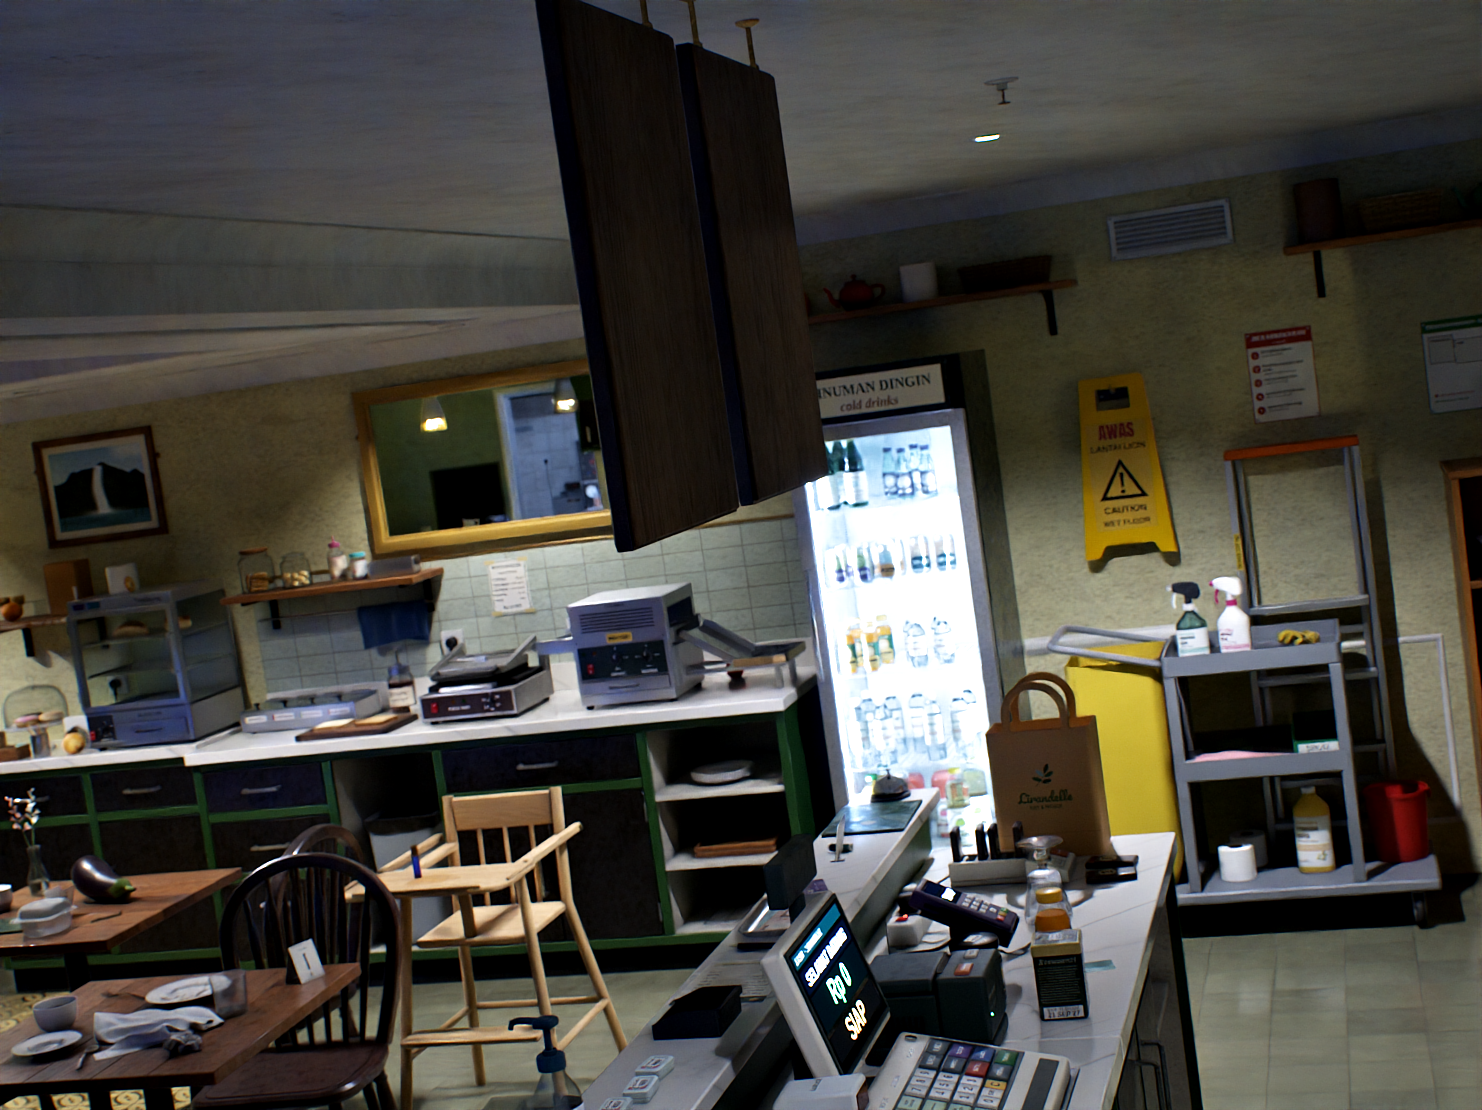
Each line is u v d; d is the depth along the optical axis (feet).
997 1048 9.612
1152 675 21.208
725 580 24.213
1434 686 22.238
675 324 7.927
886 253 23.242
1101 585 23.058
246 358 24.354
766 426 9.028
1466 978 19.074
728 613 24.253
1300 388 22.215
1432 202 21.079
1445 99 19.739
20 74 8.459
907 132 15.739
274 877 17.604
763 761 23.736
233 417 25.670
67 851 25.475
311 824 23.782
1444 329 21.753
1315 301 22.077
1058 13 10.802
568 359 24.405
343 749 23.443
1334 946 20.537
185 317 15.115
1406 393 21.945
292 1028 17.044
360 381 25.152
